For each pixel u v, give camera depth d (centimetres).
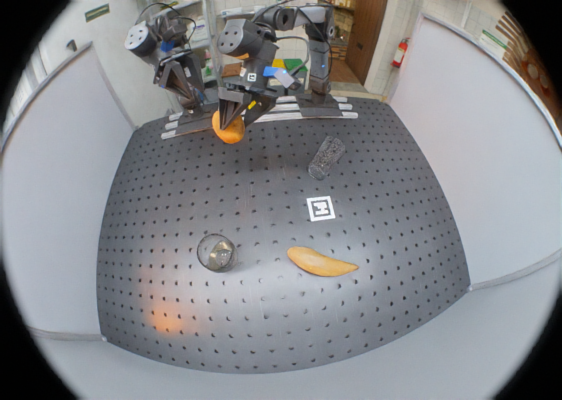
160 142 67.6
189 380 23.5
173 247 47.3
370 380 20.1
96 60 29.6
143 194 55.3
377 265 46.5
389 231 51.4
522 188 19.4
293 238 50.6
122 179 58.3
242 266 46.1
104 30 30.2
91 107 38.0
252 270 45.8
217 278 44.2
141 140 69.0
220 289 42.8
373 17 148.1
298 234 50.8
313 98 72.1
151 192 55.8
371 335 36.7
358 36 208.1
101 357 14.9
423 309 38.7
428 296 40.5
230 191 56.7
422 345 24.8
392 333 36.3
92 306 30.0
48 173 20.1
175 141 67.5
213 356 33.2
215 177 59.1
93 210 44.2
